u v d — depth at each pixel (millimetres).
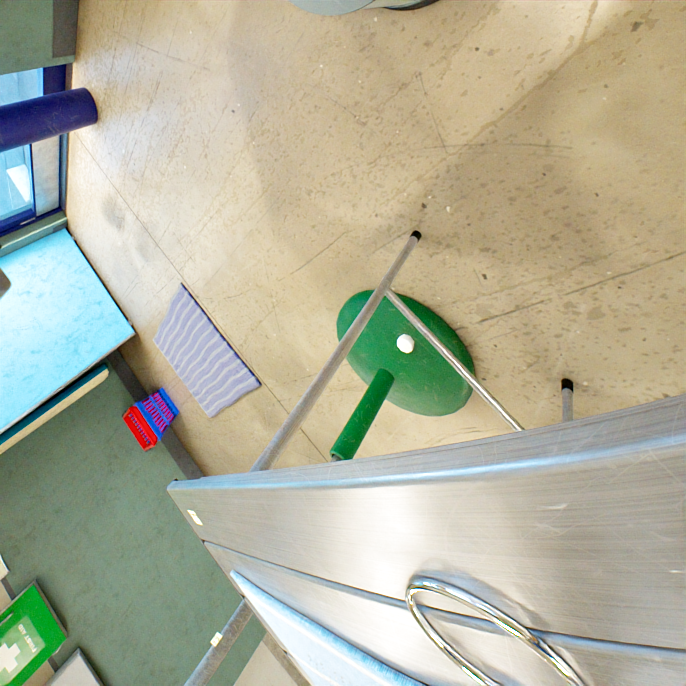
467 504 106
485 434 928
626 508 74
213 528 324
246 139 1162
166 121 1427
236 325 1595
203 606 2242
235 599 2323
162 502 2547
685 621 71
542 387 787
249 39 1021
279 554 232
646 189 569
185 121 1345
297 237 1155
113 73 1580
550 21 586
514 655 114
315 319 1229
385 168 876
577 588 89
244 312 1514
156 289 2058
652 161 553
